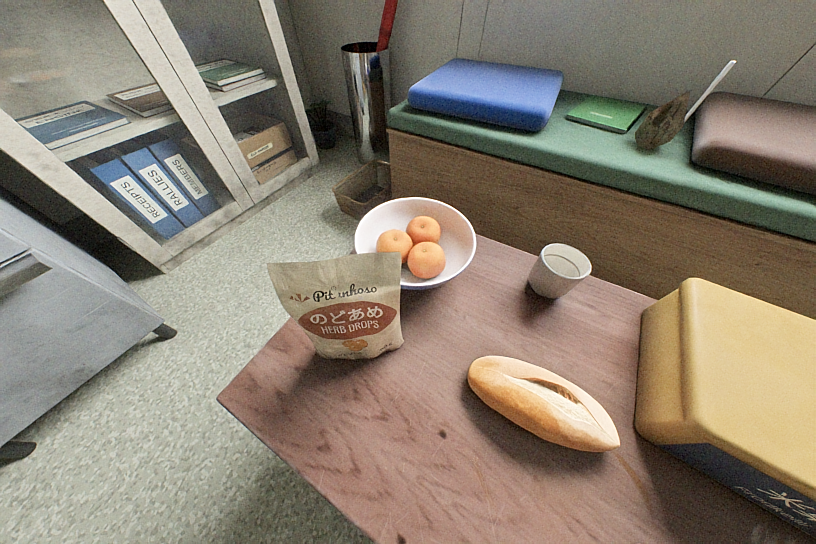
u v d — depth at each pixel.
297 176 1.173
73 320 0.506
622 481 0.264
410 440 0.288
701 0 0.624
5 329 0.436
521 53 0.871
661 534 0.240
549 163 0.609
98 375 0.675
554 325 0.375
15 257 0.417
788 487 0.211
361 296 0.253
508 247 0.475
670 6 0.653
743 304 0.295
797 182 0.462
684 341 0.279
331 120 1.555
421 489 0.262
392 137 0.822
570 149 0.589
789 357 0.257
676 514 0.248
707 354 0.259
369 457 0.279
